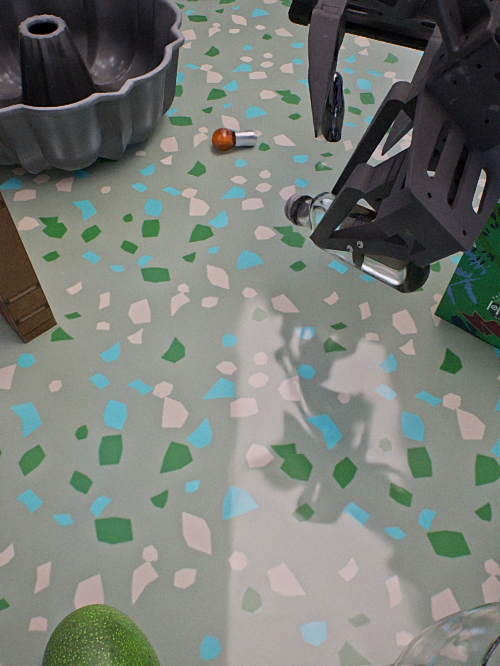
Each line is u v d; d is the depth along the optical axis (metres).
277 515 0.381
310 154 0.593
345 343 0.460
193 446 0.407
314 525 0.377
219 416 0.421
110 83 0.640
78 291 0.484
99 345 0.454
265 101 0.644
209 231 0.527
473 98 0.259
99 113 0.503
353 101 0.647
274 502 0.386
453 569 0.364
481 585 0.358
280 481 0.394
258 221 0.536
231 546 0.369
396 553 0.368
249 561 0.364
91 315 0.471
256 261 0.508
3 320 0.466
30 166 0.530
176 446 0.407
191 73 0.672
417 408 0.428
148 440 0.409
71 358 0.447
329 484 0.393
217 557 0.365
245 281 0.494
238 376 0.441
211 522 0.377
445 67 0.253
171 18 0.576
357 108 0.640
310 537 0.373
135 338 0.459
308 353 0.454
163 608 0.347
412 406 0.429
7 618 0.342
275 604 0.350
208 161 0.583
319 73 0.393
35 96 0.566
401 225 0.253
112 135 0.526
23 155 0.514
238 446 0.408
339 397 0.432
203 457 0.403
